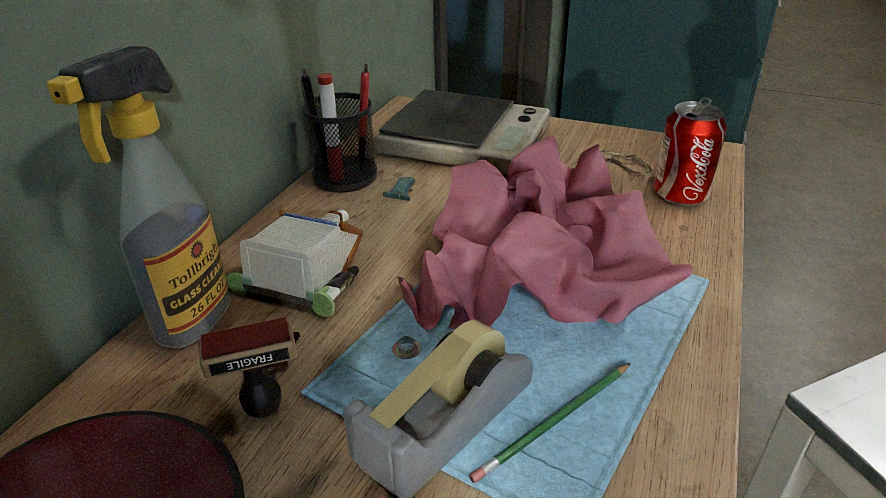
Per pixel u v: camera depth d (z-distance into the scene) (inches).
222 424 19.71
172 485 15.98
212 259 22.55
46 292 20.30
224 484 16.00
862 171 105.66
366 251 27.21
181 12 23.33
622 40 84.71
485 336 18.70
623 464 18.27
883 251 86.82
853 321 75.27
